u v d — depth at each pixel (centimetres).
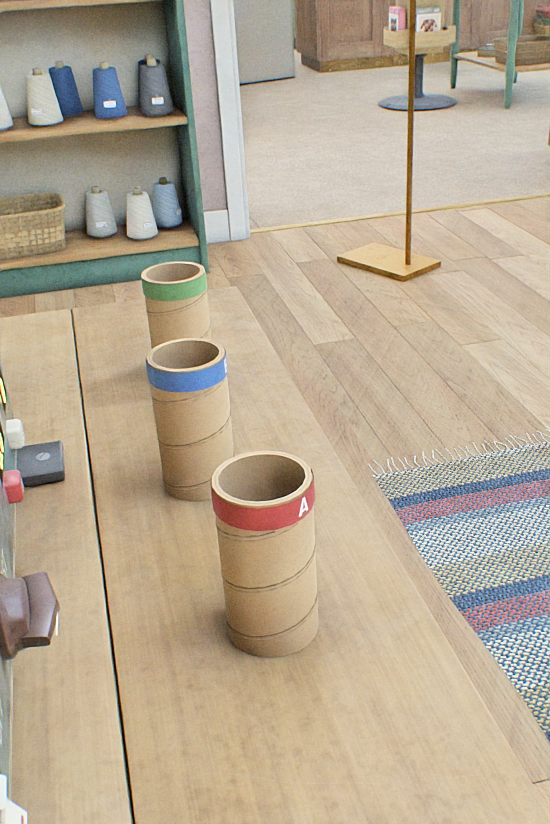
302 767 35.1
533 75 624.2
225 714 37.7
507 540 167.9
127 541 48.6
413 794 33.8
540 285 280.8
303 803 33.7
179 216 310.9
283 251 321.0
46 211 285.0
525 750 126.7
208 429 49.6
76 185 308.4
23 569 46.9
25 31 282.1
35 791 34.8
